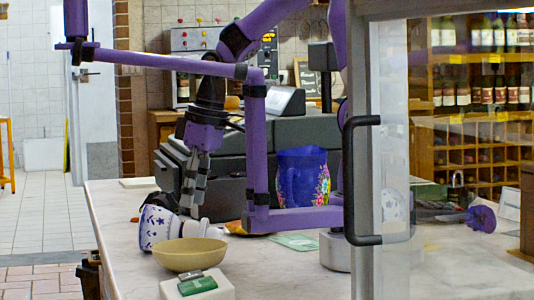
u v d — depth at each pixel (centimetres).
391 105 100.0
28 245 587.9
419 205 156.9
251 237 149.3
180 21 519.4
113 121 847.2
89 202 191.5
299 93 174.8
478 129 573.7
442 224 154.6
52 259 545.3
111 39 837.9
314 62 182.3
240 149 172.3
